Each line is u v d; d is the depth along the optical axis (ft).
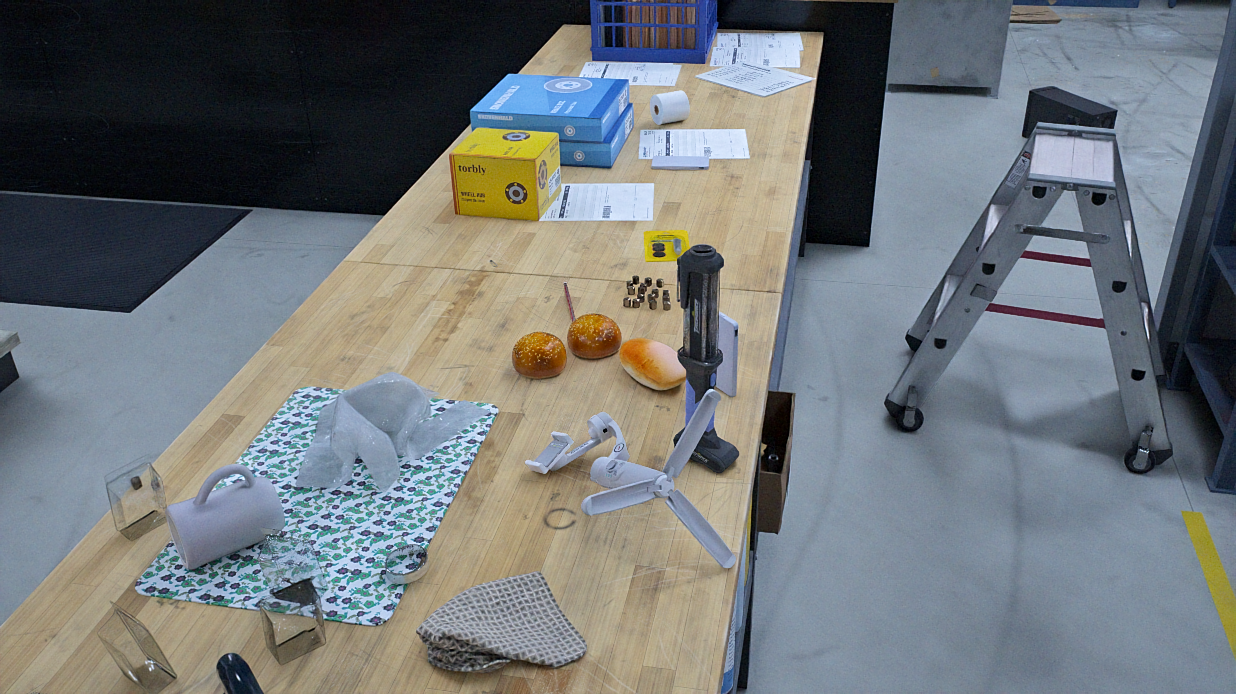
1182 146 16.369
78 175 15.451
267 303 12.723
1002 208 10.294
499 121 8.957
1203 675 7.665
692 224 8.001
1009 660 7.822
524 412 5.946
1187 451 9.895
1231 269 9.564
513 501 5.290
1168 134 16.814
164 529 5.168
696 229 7.925
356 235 14.289
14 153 15.480
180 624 4.631
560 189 8.548
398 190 14.555
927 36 18.241
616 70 11.304
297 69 13.971
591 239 7.818
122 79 14.545
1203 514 9.143
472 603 4.539
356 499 5.316
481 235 7.917
